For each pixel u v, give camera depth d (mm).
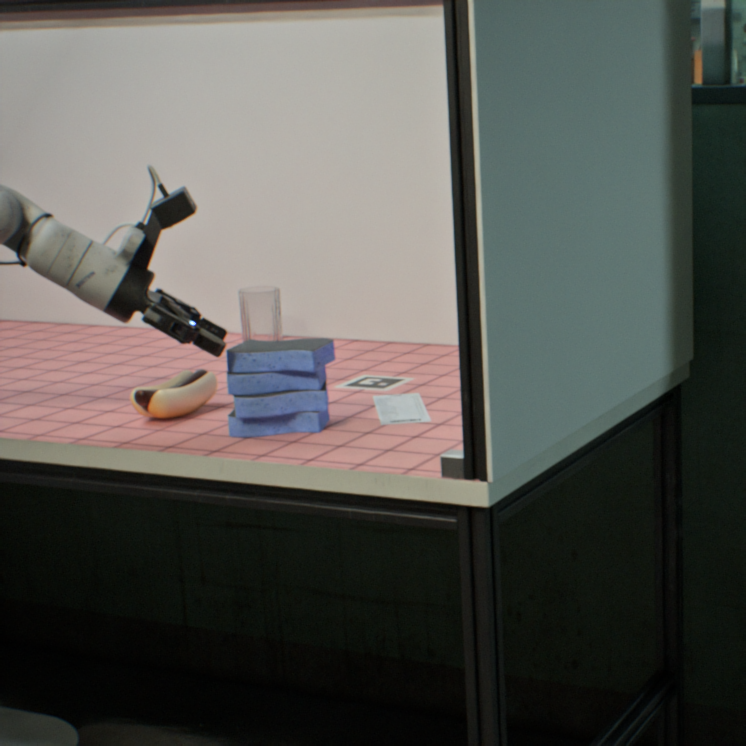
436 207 2450
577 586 2635
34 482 1979
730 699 2568
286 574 2880
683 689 2470
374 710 2840
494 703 1791
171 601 3009
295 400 1939
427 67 2398
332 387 2208
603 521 2585
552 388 1843
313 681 2915
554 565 2643
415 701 2830
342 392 2174
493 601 1778
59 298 2789
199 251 2646
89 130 2675
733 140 2340
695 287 2421
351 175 2496
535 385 1795
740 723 2572
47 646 3173
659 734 2469
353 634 2851
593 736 2694
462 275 1658
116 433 1972
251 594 2925
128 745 2722
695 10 10880
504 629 2715
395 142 2451
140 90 2614
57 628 3150
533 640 2696
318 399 1943
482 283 1651
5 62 2710
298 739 2728
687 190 2259
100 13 2609
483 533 1736
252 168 2565
